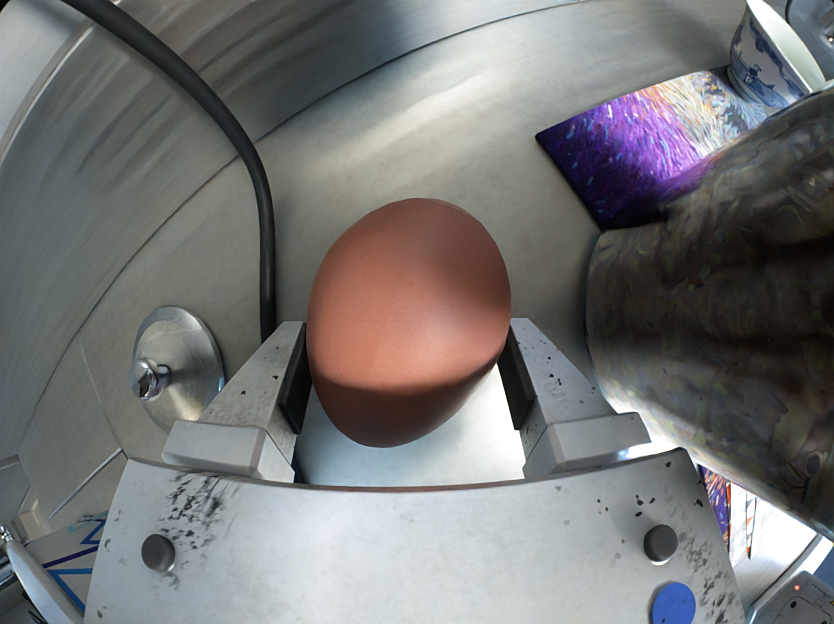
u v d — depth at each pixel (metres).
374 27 0.099
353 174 0.127
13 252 0.060
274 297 0.127
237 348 0.131
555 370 0.081
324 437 0.130
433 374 0.071
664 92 0.114
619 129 0.117
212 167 0.124
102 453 0.139
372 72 0.125
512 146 0.123
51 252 0.081
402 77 0.125
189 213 0.131
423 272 0.068
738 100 0.110
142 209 0.112
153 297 0.133
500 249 0.125
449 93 0.124
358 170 0.127
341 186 0.127
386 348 0.069
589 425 0.064
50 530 0.267
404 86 0.125
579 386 0.077
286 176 0.128
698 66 0.115
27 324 0.092
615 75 0.119
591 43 0.119
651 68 0.117
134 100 0.065
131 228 0.116
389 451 0.128
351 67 0.117
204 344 0.126
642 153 0.116
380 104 0.126
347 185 0.127
